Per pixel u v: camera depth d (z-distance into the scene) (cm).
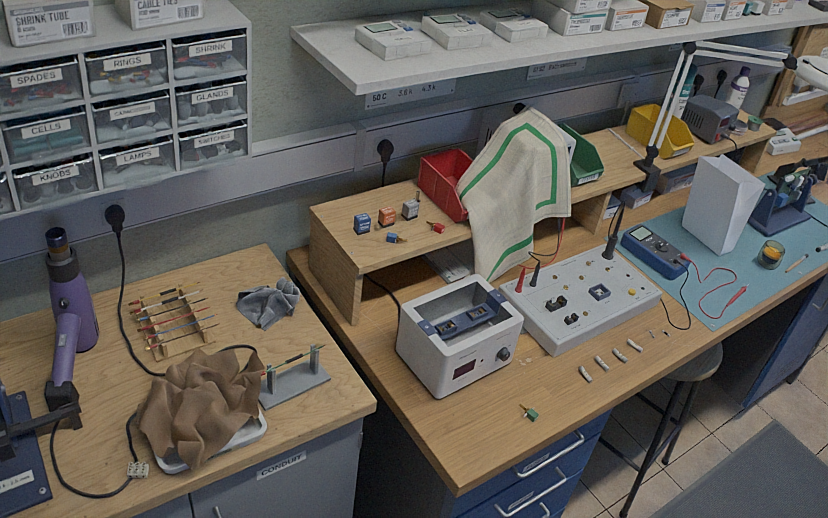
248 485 119.7
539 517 167.0
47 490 99.8
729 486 228.4
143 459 107.9
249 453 111.9
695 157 187.9
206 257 147.4
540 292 153.2
